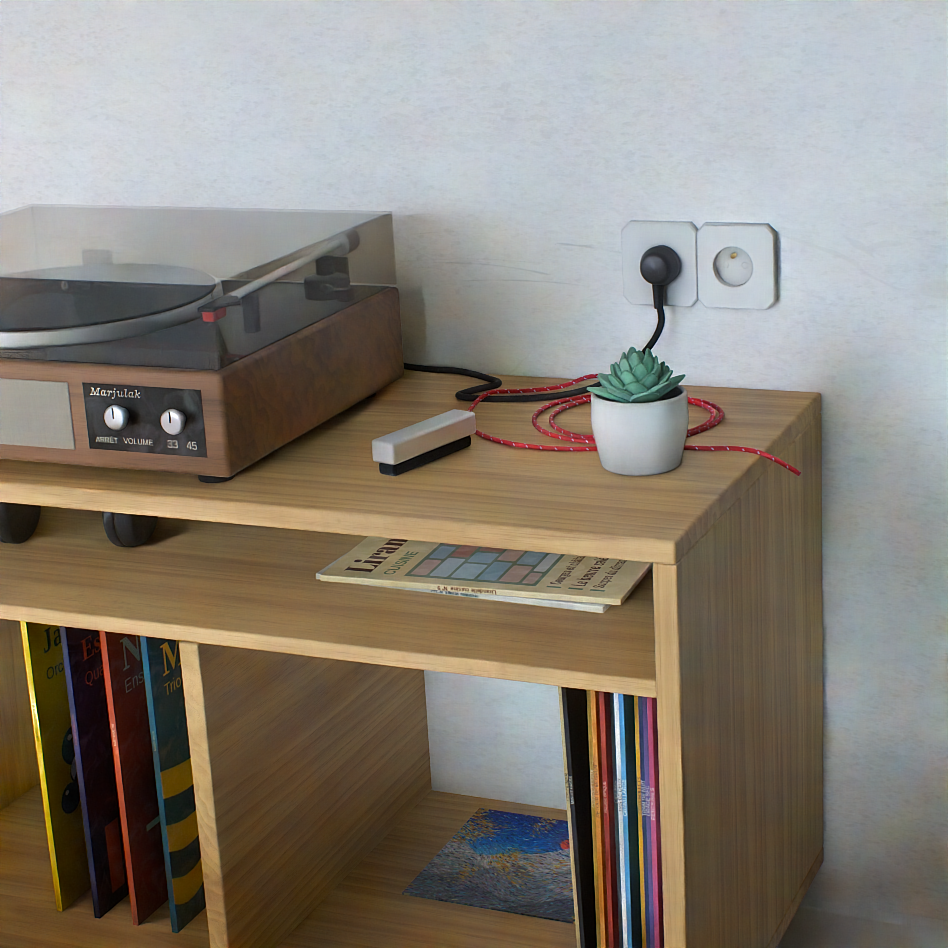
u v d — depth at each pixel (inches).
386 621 69.18
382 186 81.58
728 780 68.34
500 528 63.50
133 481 70.24
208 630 69.49
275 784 75.52
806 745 78.02
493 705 86.07
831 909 82.42
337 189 82.45
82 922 79.21
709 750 66.03
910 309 74.29
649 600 69.70
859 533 77.61
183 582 74.07
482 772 87.29
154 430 68.87
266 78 82.29
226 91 83.22
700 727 64.92
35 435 70.95
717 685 66.35
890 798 80.31
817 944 83.01
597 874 69.92
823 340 75.97
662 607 62.03
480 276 80.97
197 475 70.50
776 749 73.89
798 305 75.97
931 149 72.31
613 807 68.88
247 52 82.30
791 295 75.97
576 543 62.55
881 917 81.60
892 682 78.84
